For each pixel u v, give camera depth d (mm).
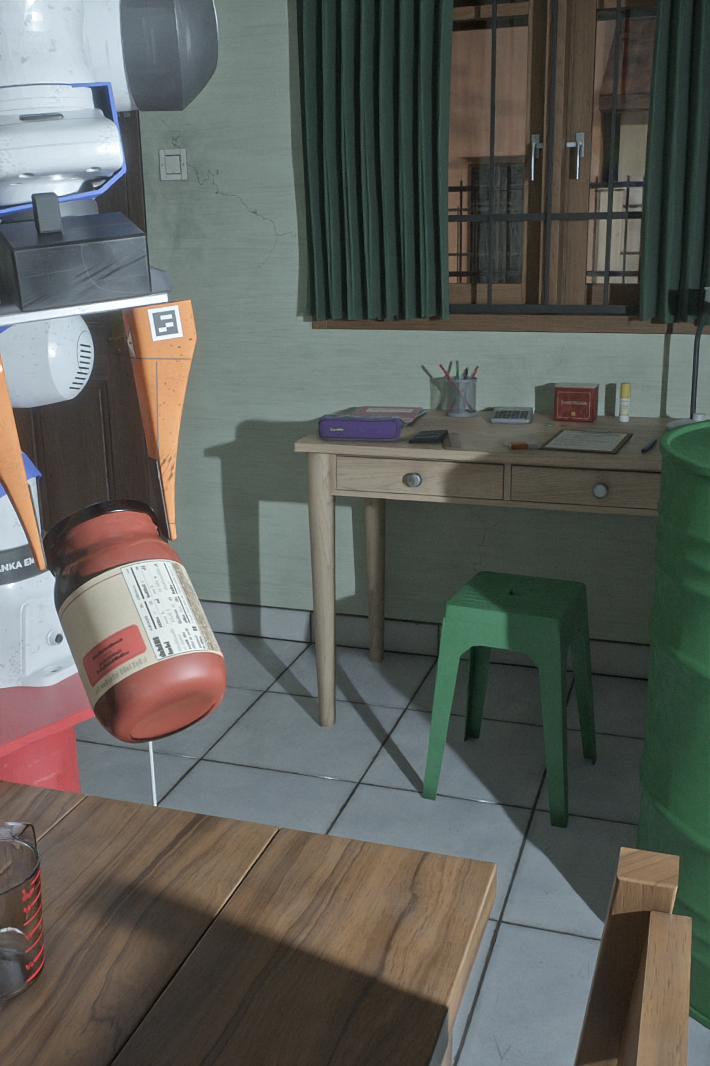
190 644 582
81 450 3294
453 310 2831
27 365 993
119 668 570
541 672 2174
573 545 2888
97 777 2449
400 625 3113
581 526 2867
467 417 2752
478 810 2286
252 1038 637
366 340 2918
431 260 2734
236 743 2601
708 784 1580
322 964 700
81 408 3254
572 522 2872
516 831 2205
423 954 708
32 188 555
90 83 552
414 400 2920
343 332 2932
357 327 2907
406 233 2712
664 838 1696
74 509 3359
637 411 2742
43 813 888
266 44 2790
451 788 2377
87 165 514
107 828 864
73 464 3316
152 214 3016
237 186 2917
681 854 1655
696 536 1530
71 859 822
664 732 1669
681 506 1566
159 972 695
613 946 549
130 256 521
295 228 2897
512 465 2358
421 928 735
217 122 2887
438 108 2606
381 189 2753
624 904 541
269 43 2787
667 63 2472
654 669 1707
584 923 1911
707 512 1506
